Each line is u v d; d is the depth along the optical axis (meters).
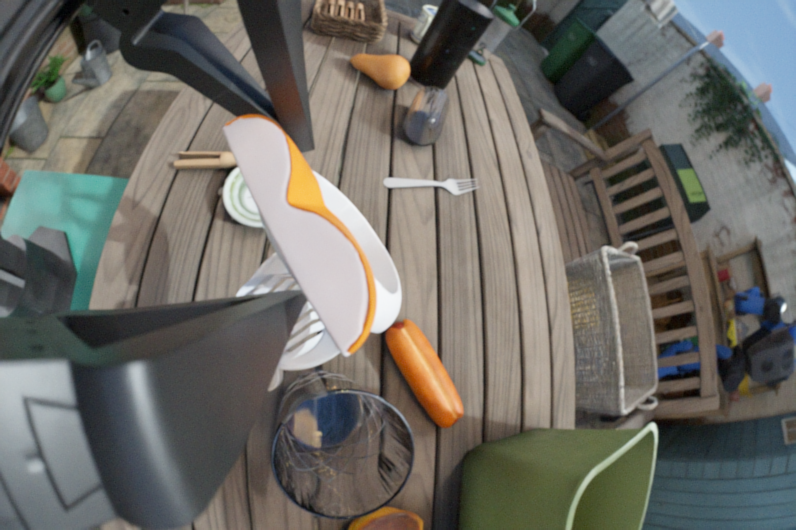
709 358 0.525
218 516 0.171
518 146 0.568
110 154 0.784
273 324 0.052
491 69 0.676
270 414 0.242
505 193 0.488
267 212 0.062
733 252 1.121
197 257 0.263
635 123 2.134
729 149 1.129
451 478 0.284
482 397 0.340
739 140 0.998
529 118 2.139
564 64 2.553
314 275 0.060
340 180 0.365
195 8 1.219
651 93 1.871
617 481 0.214
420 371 0.287
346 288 0.059
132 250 0.229
